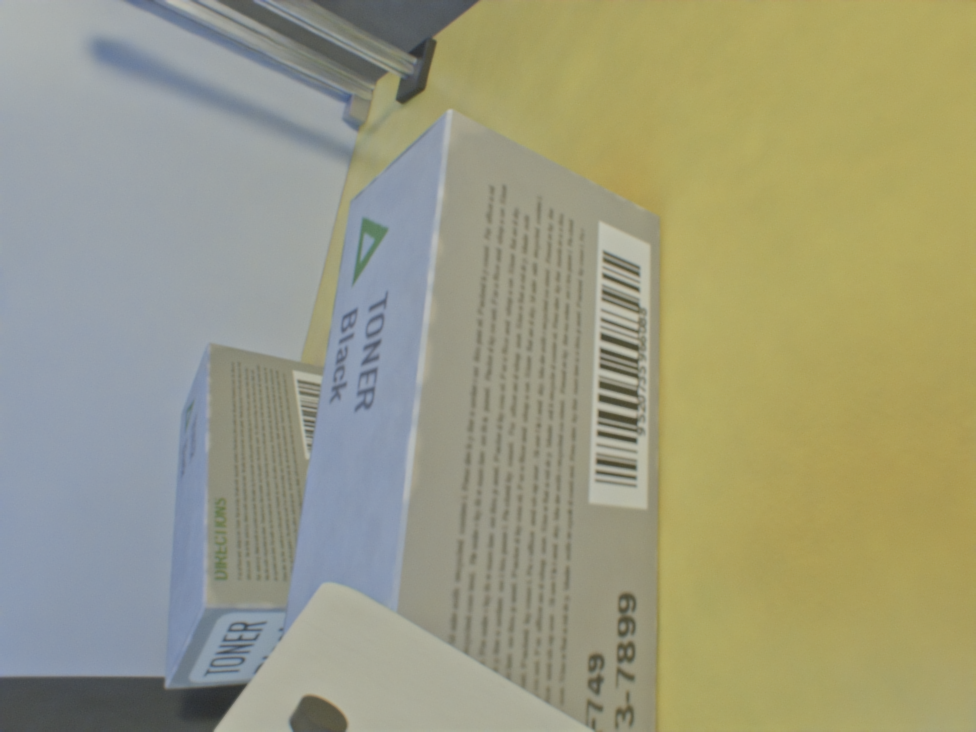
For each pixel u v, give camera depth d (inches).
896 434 8.53
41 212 26.14
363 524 9.39
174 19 28.25
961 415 7.94
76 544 27.85
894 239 9.12
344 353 11.72
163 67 28.18
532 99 18.80
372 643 2.68
